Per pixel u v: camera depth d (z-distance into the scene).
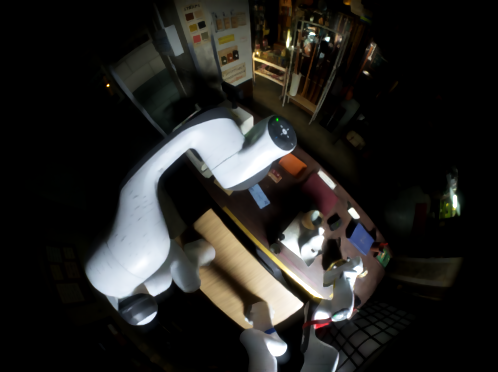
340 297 0.257
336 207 0.717
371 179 1.562
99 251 0.085
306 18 1.246
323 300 0.318
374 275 0.507
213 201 1.710
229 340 0.681
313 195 0.742
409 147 0.907
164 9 0.257
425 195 1.318
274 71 1.918
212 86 0.960
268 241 0.689
